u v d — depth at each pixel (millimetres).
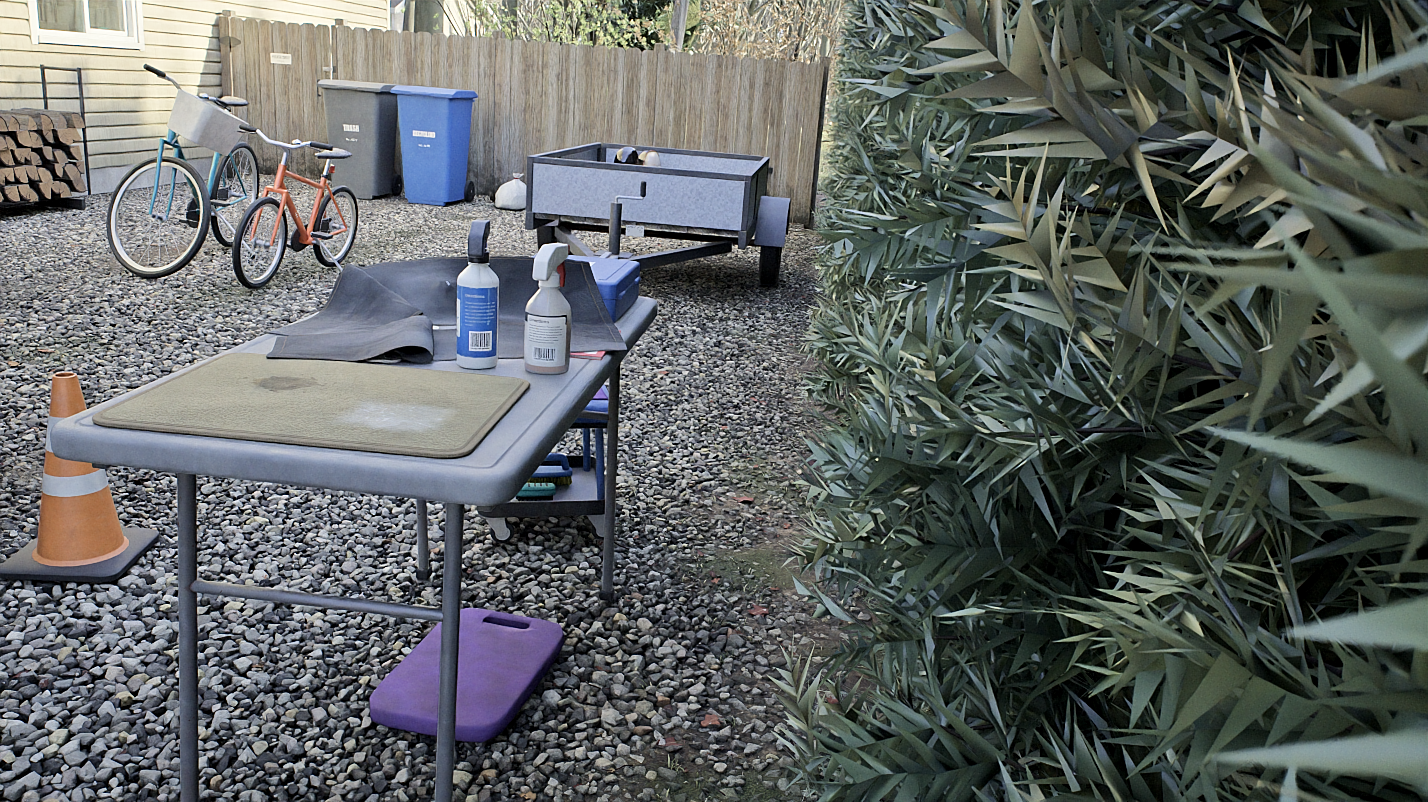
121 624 2319
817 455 960
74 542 2494
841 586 1227
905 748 1019
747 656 2381
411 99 9308
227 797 1810
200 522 2868
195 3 9668
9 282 5357
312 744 1961
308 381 1586
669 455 3656
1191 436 828
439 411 1497
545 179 5857
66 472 2470
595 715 2127
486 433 1434
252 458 1318
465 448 1363
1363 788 482
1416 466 109
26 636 2237
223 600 2444
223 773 1877
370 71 9989
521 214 9465
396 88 9301
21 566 2470
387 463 1313
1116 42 684
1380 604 557
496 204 9620
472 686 2115
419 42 9874
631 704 2185
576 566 2752
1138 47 806
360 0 12990
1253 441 118
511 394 1604
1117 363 552
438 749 1516
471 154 10105
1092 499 873
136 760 1886
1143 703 523
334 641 2319
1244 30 709
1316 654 694
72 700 2043
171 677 2134
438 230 8206
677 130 9860
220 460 1322
